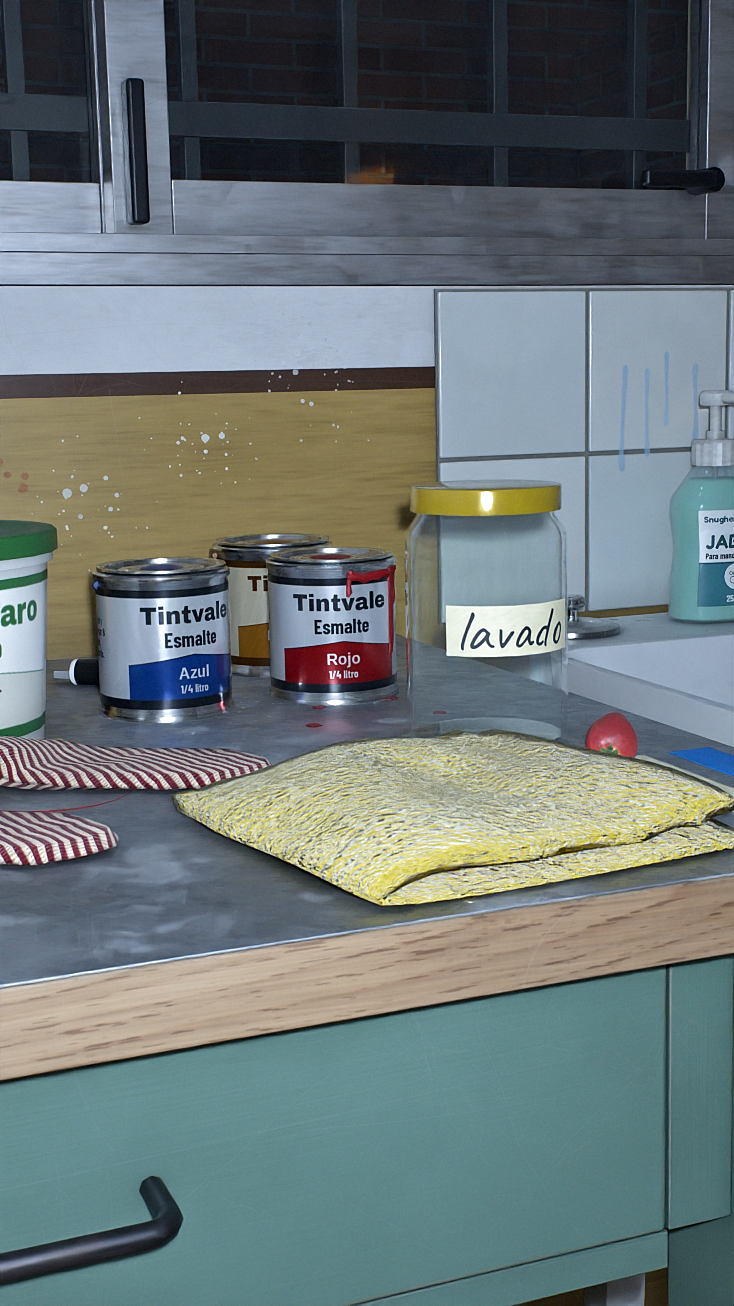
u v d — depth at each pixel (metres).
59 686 1.041
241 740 0.880
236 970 0.567
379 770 0.701
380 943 0.586
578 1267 0.686
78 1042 0.550
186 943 0.571
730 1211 0.712
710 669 1.184
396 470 1.217
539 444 1.251
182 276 1.149
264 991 0.572
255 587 1.050
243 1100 0.615
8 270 1.105
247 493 1.177
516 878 0.622
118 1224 0.603
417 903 0.600
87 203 1.160
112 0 1.116
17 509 1.119
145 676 0.925
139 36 1.125
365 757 0.721
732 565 1.231
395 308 1.199
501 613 0.813
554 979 0.615
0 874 0.654
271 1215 0.626
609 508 1.281
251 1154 0.619
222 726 0.915
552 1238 0.675
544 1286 0.681
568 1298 1.377
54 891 0.631
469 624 0.815
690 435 1.299
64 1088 0.588
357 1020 0.628
